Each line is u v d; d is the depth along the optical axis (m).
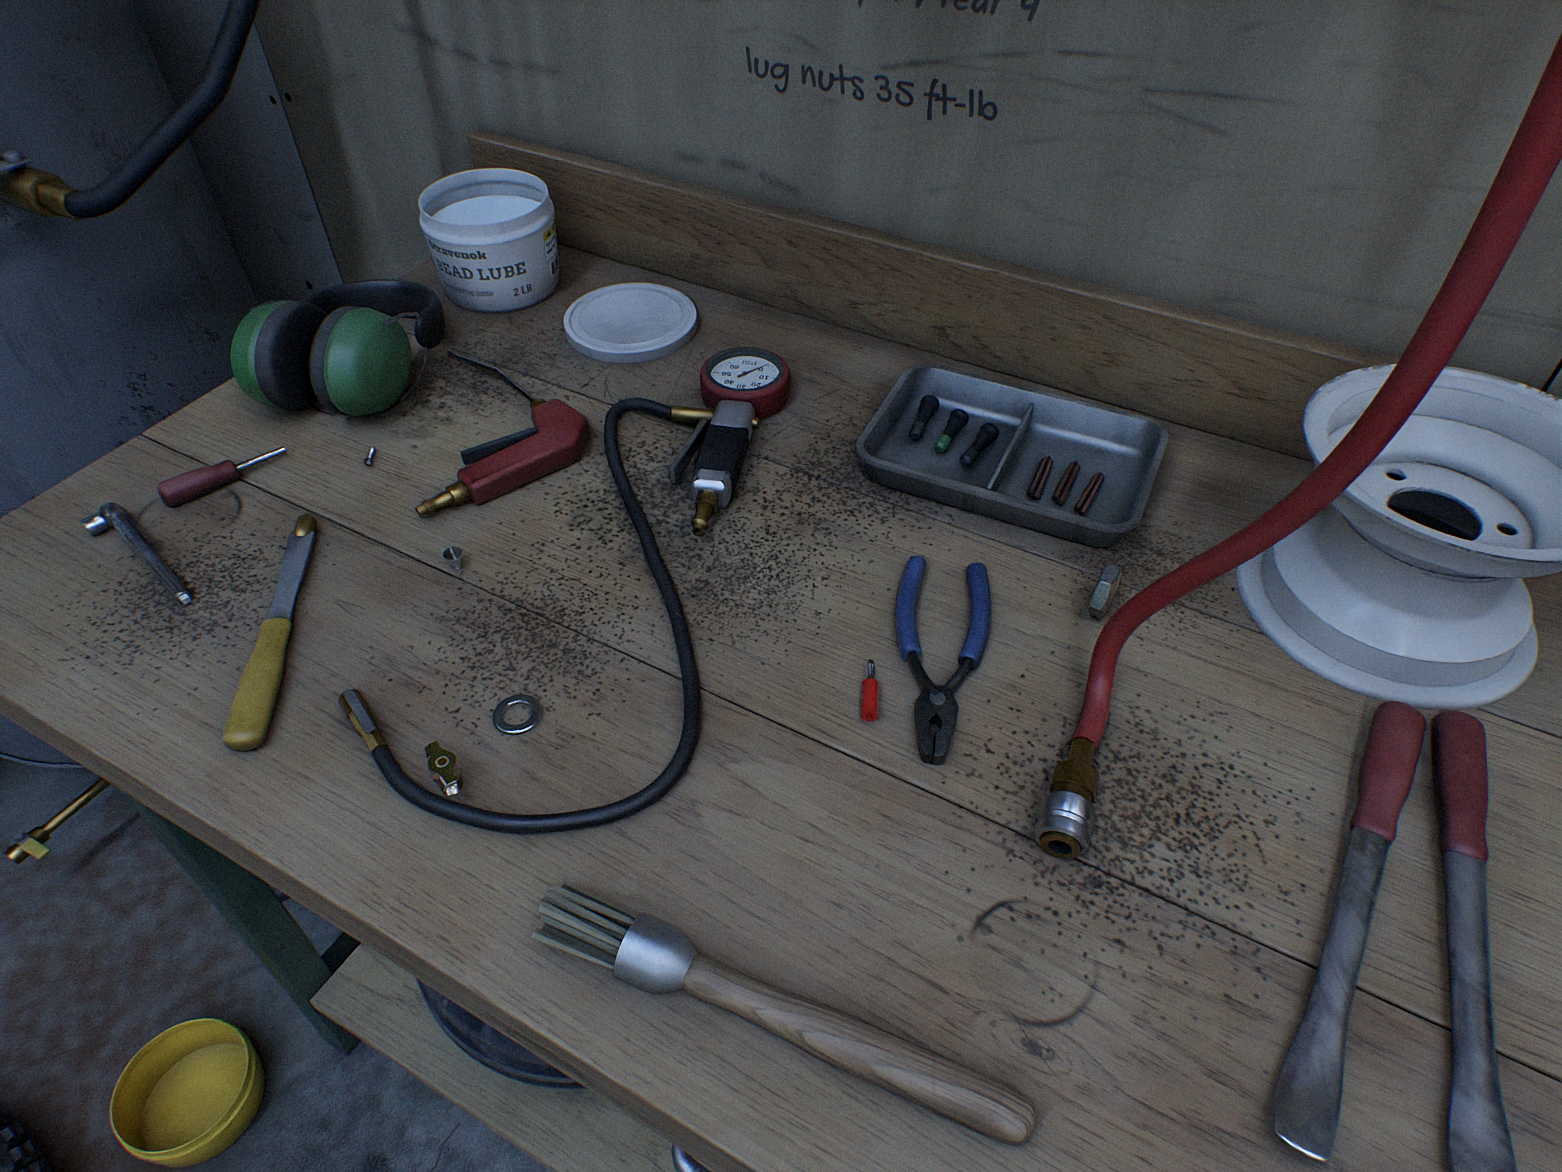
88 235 0.897
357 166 1.147
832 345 0.906
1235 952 0.515
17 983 1.329
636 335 0.902
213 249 1.054
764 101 0.845
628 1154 1.035
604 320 0.919
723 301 0.960
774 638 0.664
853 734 0.610
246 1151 1.188
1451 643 0.614
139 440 0.816
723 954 0.516
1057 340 0.827
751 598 0.689
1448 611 0.611
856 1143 0.455
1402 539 0.571
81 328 0.919
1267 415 0.779
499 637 0.667
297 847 0.561
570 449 0.779
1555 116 0.327
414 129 1.066
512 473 0.757
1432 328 0.385
